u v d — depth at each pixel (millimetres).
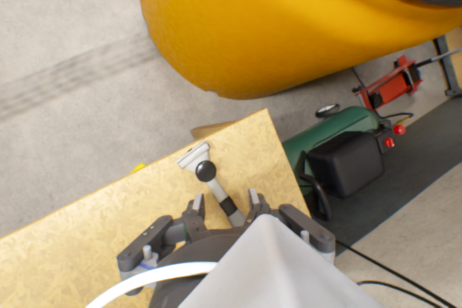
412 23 449
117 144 1186
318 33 492
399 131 1064
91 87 1149
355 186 925
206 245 118
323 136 1145
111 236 411
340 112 1259
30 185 1089
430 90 1713
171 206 436
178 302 89
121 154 1192
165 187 432
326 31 479
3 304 375
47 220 384
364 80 1552
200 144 433
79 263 398
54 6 1094
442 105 1703
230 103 1327
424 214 864
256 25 540
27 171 1085
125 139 1195
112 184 410
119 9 1170
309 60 634
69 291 395
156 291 110
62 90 1115
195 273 96
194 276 99
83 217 399
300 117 1440
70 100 1126
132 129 1202
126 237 418
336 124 1180
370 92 1445
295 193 500
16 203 1076
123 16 1176
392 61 1610
